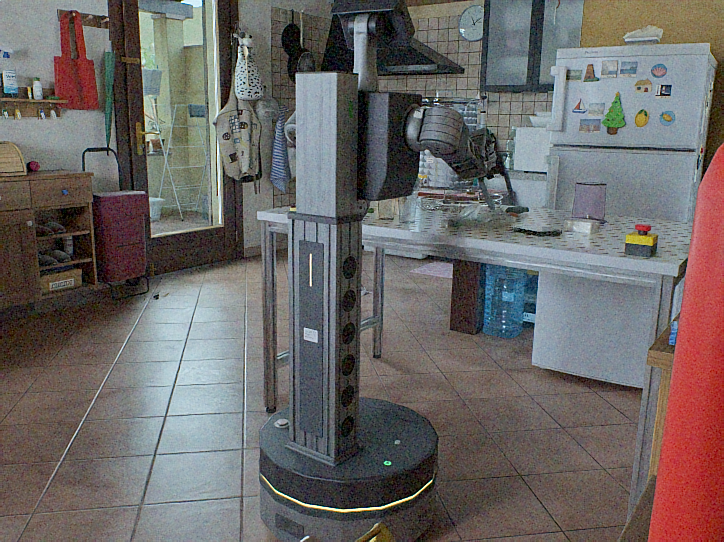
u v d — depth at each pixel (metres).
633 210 2.697
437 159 3.575
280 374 2.995
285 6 5.486
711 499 0.125
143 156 4.534
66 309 3.938
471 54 5.614
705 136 2.894
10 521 1.877
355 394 1.760
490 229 2.109
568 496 2.054
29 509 1.936
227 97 5.083
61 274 3.909
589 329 2.880
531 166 3.785
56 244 4.089
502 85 5.141
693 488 0.126
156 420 2.518
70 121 4.082
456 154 1.657
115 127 4.345
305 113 1.592
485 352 3.330
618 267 1.710
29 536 1.812
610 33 3.241
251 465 2.204
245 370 3.035
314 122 1.580
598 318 2.850
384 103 1.576
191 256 5.017
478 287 3.547
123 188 4.326
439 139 1.580
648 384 1.727
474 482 2.125
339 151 1.566
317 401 1.712
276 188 5.706
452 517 1.934
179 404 2.662
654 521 0.136
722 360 0.119
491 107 5.592
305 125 1.598
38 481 2.085
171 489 2.053
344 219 1.595
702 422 0.123
